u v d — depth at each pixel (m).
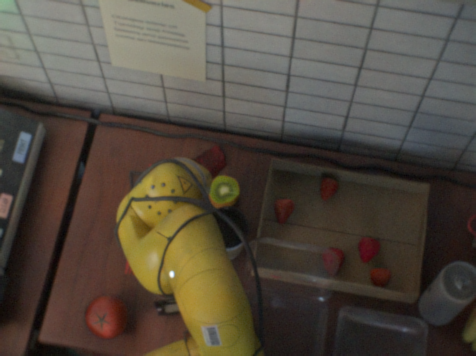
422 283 1.287
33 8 1.168
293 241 1.304
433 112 1.234
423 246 1.264
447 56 1.092
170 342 1.252
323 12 1.051
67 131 1.387
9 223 1.277
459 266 1.139
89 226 1.322
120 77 1.312
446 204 1.337
